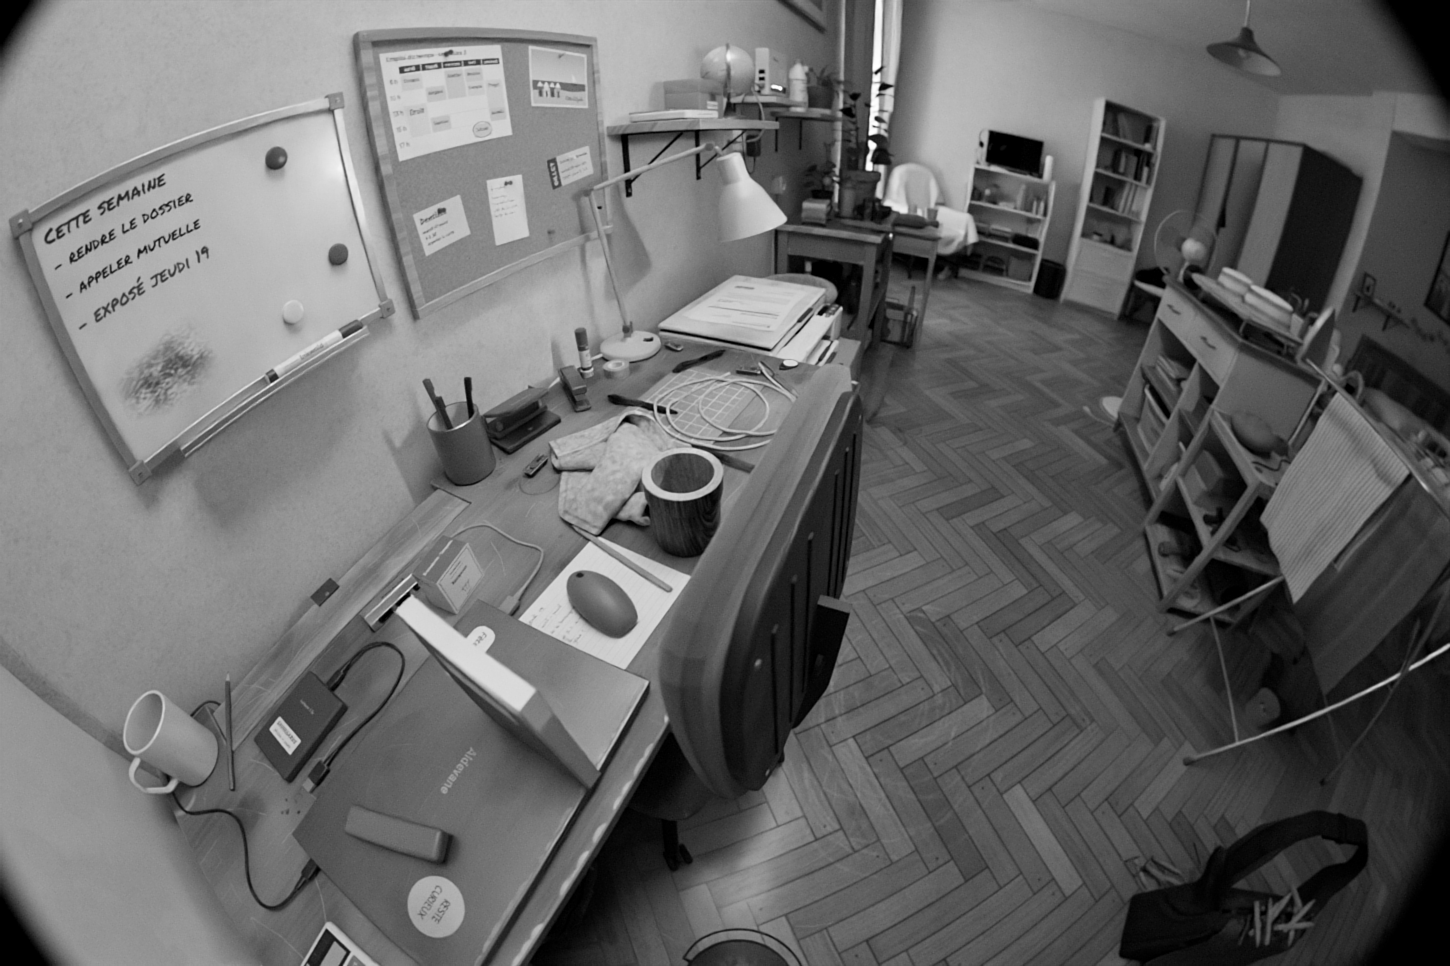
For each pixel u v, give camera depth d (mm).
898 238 2269
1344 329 1369
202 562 363
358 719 377
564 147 710
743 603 276
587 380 884
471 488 653
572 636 470
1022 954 567
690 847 852
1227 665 967
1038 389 2304
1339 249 1240
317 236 407
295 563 488
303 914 215
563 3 569
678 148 1040
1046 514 1578
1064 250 3518
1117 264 3076
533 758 351
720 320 1068
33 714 126
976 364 2510
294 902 221
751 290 1231
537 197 701
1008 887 695
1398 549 365
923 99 3307
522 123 610
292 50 278
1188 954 350
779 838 861
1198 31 1402
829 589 496
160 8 124
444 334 642
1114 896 600
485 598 506
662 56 852
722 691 271
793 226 1696
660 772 566
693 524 516
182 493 332
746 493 318
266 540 444
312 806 283
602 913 730
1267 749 711
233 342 353
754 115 1349
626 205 941
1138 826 710
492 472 680
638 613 493
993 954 585
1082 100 2633
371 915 223
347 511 556
